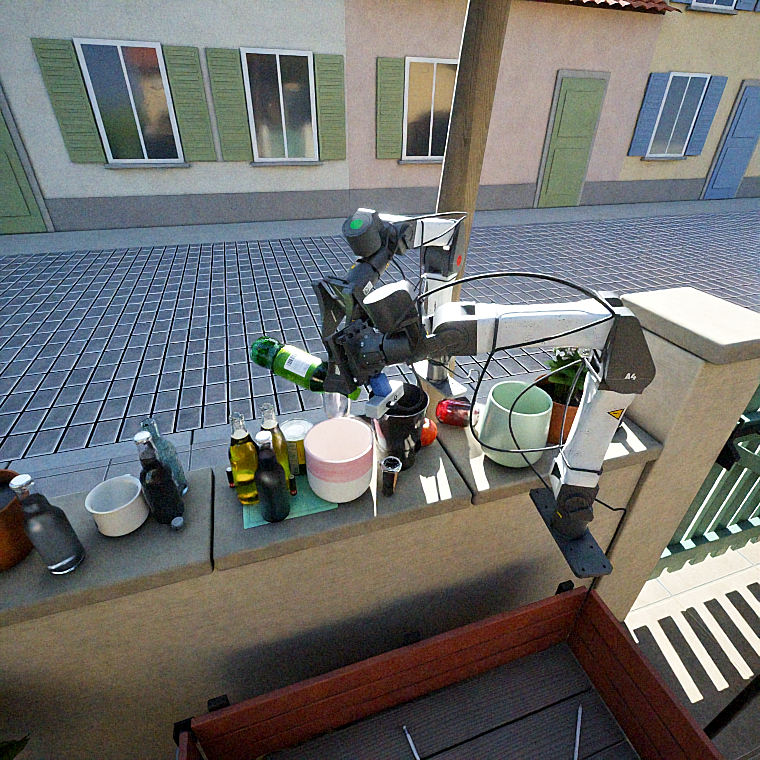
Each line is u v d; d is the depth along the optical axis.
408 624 1.153
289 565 0.878
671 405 1.020
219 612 0.885
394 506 0.873
